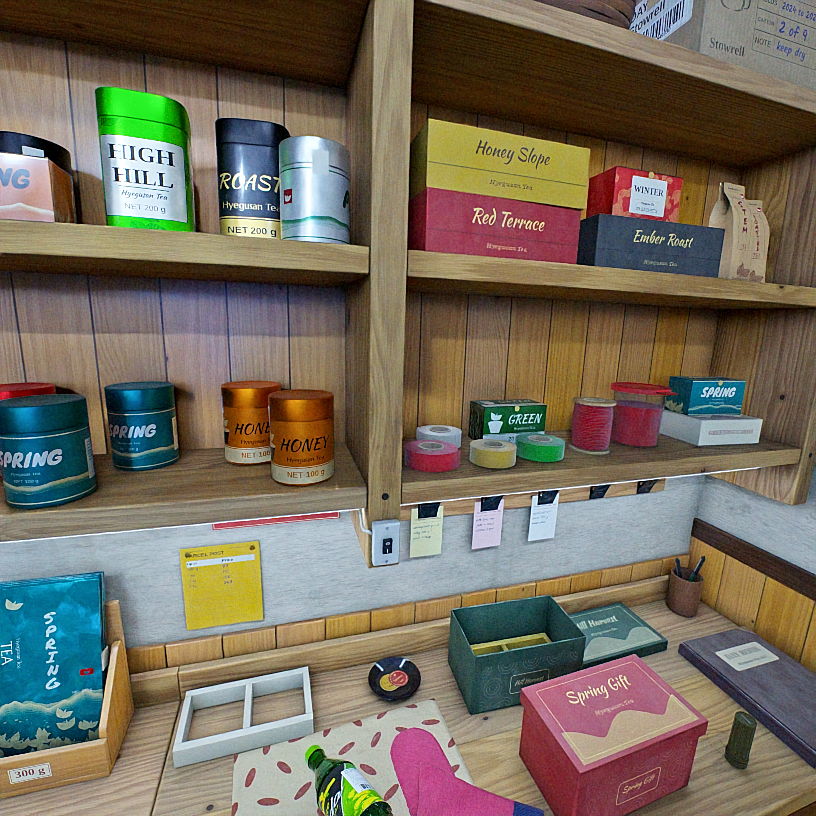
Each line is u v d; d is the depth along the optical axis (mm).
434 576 877
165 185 464
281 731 662
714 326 954
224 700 729
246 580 755
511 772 631
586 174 580
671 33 636
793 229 800
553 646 739
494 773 629
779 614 886
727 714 734
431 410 788
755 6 598
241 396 589
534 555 945
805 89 633
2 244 390
